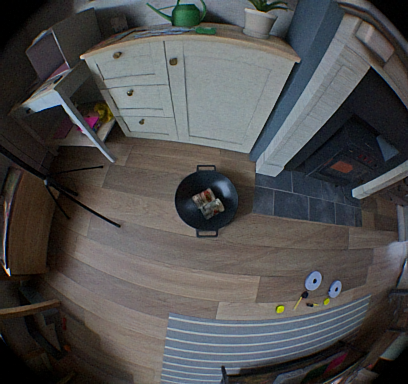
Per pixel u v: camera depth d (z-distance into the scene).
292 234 0.916
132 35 0.360
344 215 0.972
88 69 0.460
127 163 1.015
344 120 0.481
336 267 0.838
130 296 0.739
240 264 0.847
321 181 1.053
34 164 0.778
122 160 1.021
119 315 0.682
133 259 0.819
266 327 0.702
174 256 0.844
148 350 0.604
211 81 0.536
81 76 0.442
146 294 0.755
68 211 0.871
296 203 0.982
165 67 0.474
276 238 0.905
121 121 0.830
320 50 0.261
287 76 0.424
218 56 0.411
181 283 0.795
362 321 0.608
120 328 0.645
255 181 1.015
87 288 0.713
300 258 0.865
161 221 0.905
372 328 0.521
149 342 0.632
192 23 0.376
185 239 0.880
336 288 0.751
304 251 0.880
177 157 1.046
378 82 0.211
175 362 0.580
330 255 0.870
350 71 0.228
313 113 0.462
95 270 0.766
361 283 0.773
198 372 0.551
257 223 0.931
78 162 1.002
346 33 0.122
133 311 0.706
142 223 0.893
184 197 0.903
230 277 0.820
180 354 0.613
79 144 0.808
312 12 0.159
